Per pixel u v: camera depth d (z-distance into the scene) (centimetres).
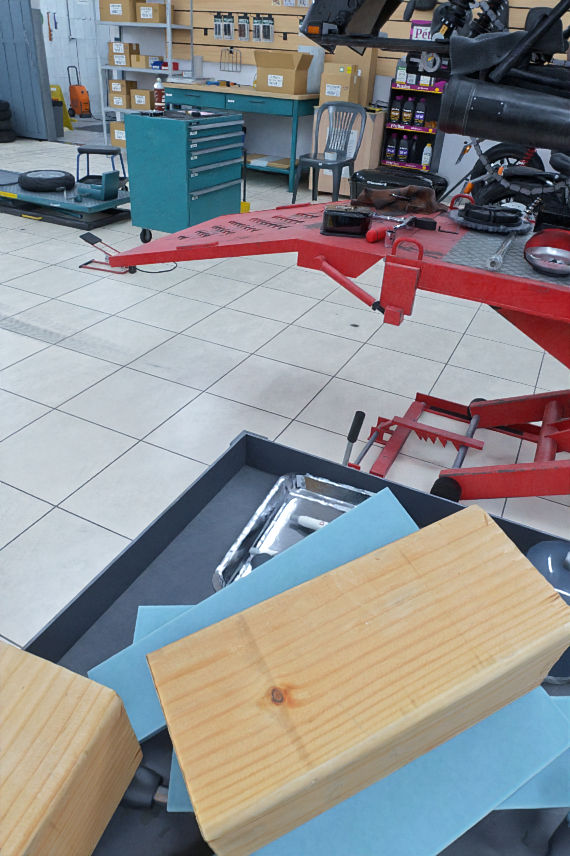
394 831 30.5
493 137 128.8
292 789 24.5
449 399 244.8
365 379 255.0
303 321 304.4
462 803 31.4
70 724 27.4
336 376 255.6
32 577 151.7
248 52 593.7
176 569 50.5
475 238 168.2
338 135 532.9
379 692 27.0
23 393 228.0
